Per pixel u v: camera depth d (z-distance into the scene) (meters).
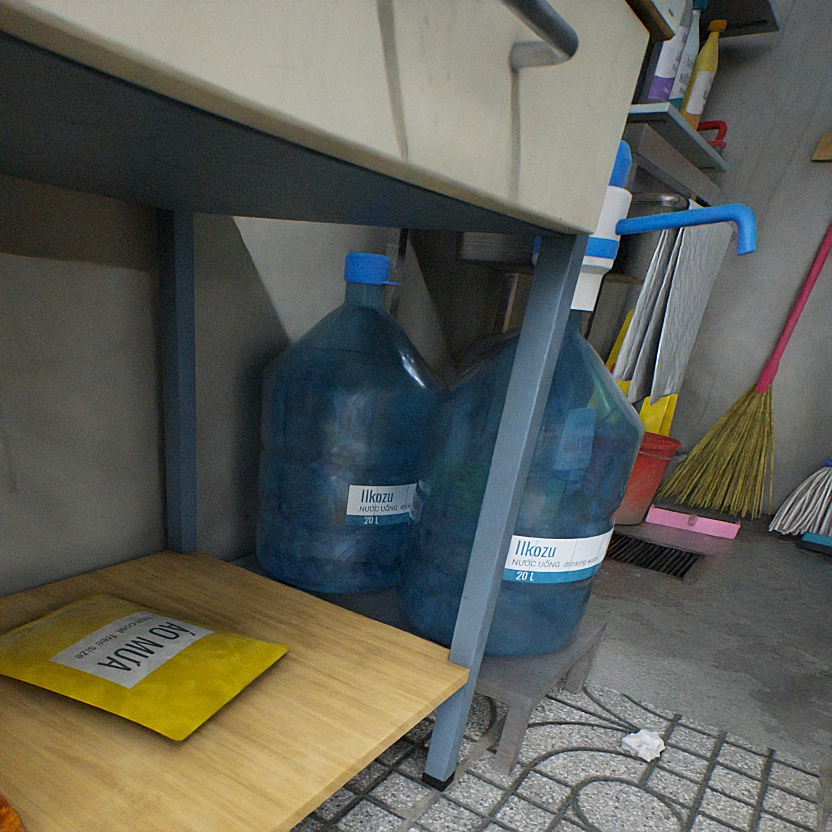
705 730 1.057
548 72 0.401
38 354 0.766
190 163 0.390
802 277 2.069
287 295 1.041
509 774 0.904
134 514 0.957
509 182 0.411
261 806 0.536
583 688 1.133
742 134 2.041
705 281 1.173
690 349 1.271
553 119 0.425
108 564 0.953
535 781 0.899
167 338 0.850
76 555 0.904
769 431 2.114
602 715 1.064
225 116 0.269
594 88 0.453
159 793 0.537
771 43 1.955
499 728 1.002
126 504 0.939
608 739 1.006
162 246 0.803
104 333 0.820
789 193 2.026
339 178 0.375
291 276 1.033
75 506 0.875
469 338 1.553
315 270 1.070
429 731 0.976
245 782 0.559
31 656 0.650
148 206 0.809
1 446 0.770
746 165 2.057
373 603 1.037
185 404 0.888
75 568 0.910
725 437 2.185
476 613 0.735
